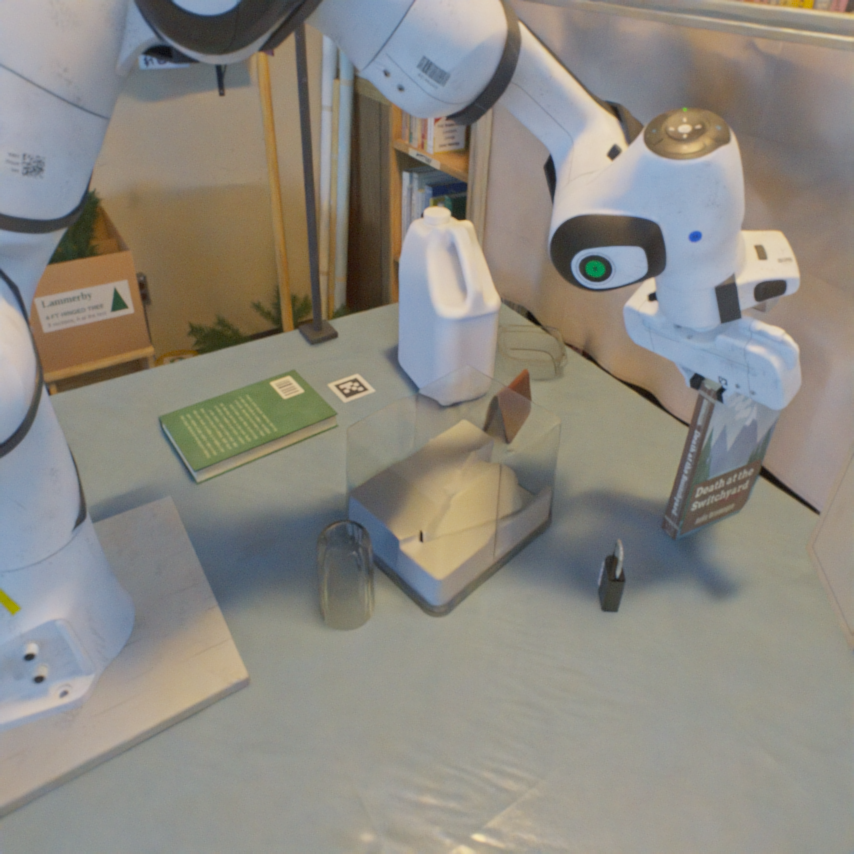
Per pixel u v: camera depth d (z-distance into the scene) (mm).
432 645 730
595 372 1215
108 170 2320
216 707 661
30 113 441
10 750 603
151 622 720
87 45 445
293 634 734
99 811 579
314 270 1204
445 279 1004
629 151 572
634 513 916
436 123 1682
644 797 610
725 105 914
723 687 705
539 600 787
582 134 650
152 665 679
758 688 706
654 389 1159
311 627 742
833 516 814
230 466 948
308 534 856
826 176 828
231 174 2576
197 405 1033
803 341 910
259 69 1423
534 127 655
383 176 2498
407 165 1886
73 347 2017
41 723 625
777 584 824
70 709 637
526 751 640
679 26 933
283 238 1624
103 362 2068
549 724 663
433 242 996
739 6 815
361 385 1143
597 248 591
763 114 864
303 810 587
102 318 2029
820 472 925
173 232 2543
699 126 543
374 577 804
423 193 1817
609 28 1030
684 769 632
